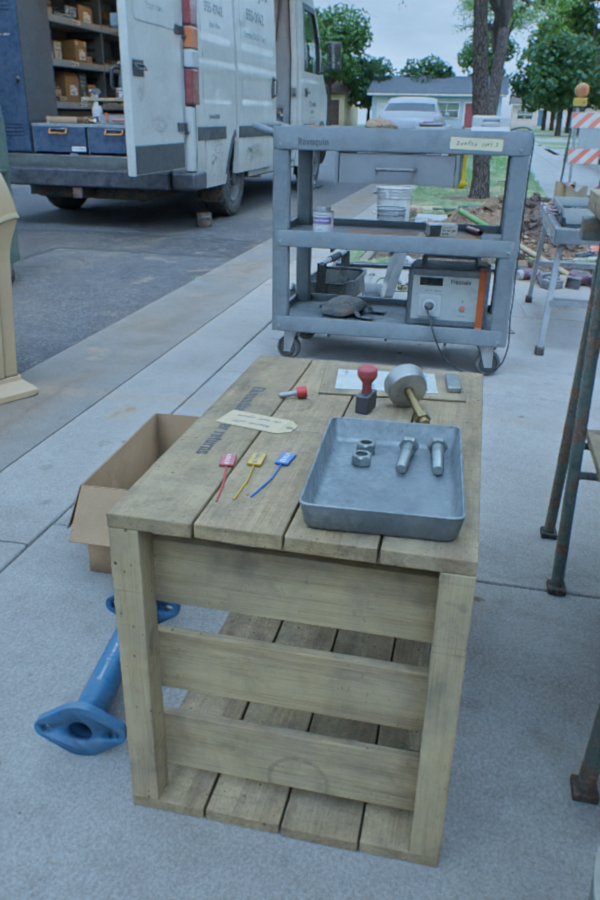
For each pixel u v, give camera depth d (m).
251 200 8.728
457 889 0.956
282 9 8.778
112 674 1.214
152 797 1.048
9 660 1.338
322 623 0.916
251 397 1.242
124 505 0.894
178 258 5.158
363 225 3.124
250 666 0.967
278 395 1.254
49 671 1.314
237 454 1.034
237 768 1.043
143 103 5.145
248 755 1.028
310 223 3.142
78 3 7.313
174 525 0.862
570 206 3.359
